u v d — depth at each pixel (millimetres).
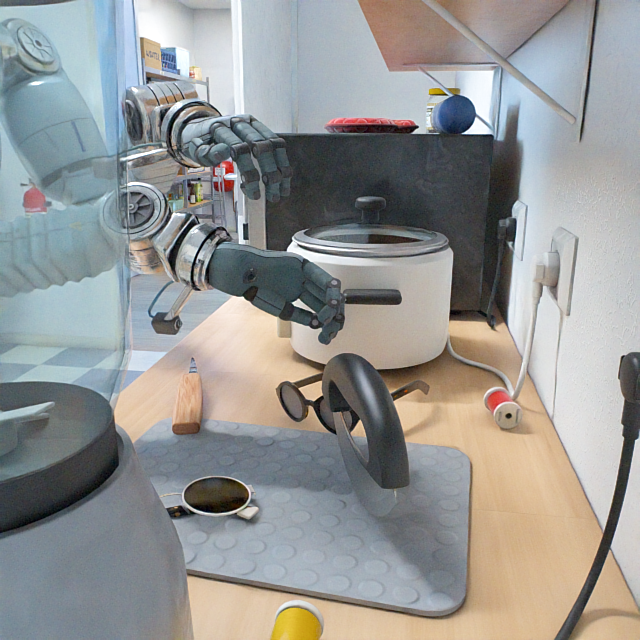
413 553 453
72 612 230
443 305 810
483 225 1006
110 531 248
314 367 831
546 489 546
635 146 469
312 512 502
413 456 591
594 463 533
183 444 611
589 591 404
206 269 567
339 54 3024
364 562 443
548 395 717
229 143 512
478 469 578
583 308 589
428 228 1020
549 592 422
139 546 260
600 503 512
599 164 559
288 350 896
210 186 8030
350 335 773
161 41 6629
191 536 471
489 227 1354
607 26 554
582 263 600
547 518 504
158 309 4483
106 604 240
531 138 901
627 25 500
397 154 996
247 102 2170
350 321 768
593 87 590
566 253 628
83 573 235
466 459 586
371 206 816
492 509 516
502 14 759
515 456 602
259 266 571
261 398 731
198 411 648
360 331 769
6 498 222
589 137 596
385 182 1010
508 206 1093
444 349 905
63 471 236
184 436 628
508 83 1164
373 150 999
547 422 674
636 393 352
